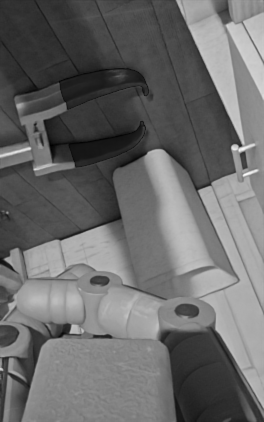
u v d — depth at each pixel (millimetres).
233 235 2231
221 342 96
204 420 80
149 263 1799
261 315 2072
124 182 1974
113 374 52
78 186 2079
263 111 609
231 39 633
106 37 1390
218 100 1783
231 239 2229
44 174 1934
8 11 1236
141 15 1351
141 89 1626
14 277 2320
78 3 1266
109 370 52
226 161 2202
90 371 52
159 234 1819
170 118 1809
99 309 113
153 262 1793
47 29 1315
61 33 1339
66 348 56
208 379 86
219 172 2279
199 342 94
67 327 131
